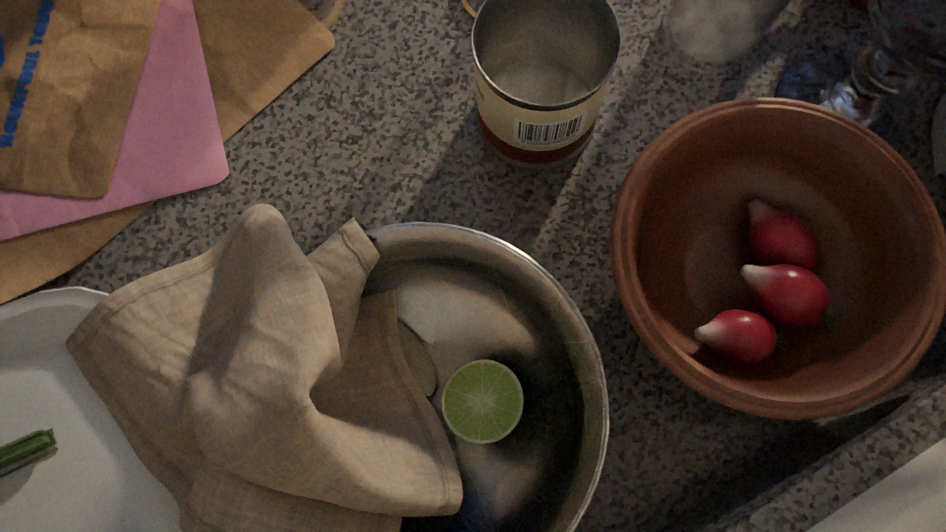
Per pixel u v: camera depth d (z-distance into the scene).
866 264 0.351
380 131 0.412
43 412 0.374
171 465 0.355
